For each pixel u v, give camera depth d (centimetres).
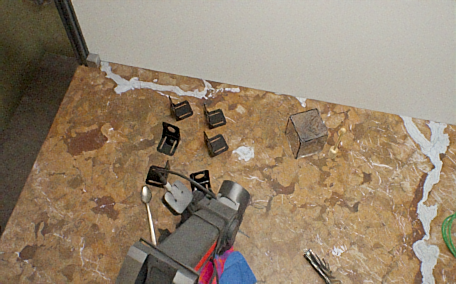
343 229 95.0
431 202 99.0
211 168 102.0
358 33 92.6
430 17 85.7
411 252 92.7
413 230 95.4
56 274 88.2
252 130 107.9
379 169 103.1
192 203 83.8
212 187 99.4
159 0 96.4
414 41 91.3
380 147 106.3
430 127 109.9
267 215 96.2
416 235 94.8
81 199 96.9
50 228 93.2
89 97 111.7
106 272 88.7
